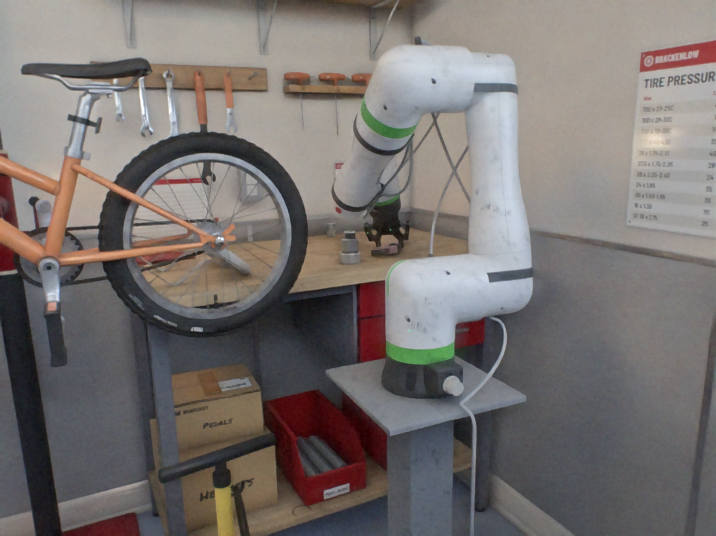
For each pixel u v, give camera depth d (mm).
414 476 1120
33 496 1537
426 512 1152
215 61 1809
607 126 1389
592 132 1430
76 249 1160
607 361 1469
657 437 1363
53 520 1571
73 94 1650
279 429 1826
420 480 1129
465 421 2071
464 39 1830
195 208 1862
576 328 1549
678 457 1319
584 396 1552
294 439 1705
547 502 1732
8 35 1554
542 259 1633
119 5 1660
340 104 2027
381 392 1099
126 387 1873
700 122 1181
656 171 1282
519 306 1127
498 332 1846
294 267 1315
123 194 1099
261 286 1305
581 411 1568
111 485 1911
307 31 1924
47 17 1586
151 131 1703
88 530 1849
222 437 1629
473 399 1061
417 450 1111
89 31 1638
